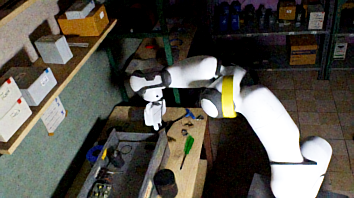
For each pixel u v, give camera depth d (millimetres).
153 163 1310
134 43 2262
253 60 2966
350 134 2271
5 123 875
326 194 1216
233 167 2196
